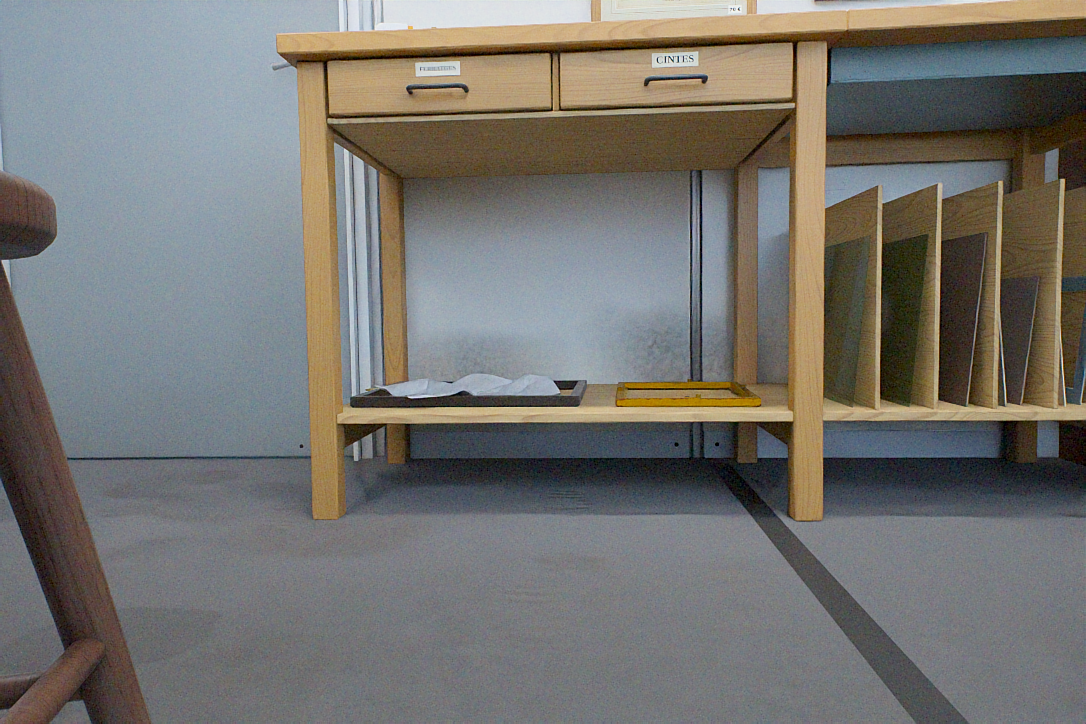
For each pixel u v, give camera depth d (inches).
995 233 55.19
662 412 56.65
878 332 55.96
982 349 57.12
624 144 65.13
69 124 82.97
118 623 19.58
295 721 29.59
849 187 78.05
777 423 62.72
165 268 83.26
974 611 39.29
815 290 54.92
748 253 76.23
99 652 18.77
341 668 33.89
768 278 79.14
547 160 71.39
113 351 84.23
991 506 59.68
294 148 81.51
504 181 80.33
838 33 52.71
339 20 79.19
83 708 31.01
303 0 80.48
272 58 81.07
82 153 83.07
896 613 39.10
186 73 81.78
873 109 63.55
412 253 81.45
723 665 33.60
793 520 56.34
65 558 18.36
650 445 80.95
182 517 60.04
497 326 81.33
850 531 53.41
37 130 83.24
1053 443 78.22
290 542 52.83
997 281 55.19
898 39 54.20
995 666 33.35
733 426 80.32
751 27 52.58
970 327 57.34
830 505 60.48
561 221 80.19
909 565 46.30
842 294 63.22
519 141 63.34
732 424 80.32
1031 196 57.95
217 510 61.99
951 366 59.78
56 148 83.23
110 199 83.19
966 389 57.19
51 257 84.02
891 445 79.29
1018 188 74.86
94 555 19.00
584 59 54.61
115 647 19.36
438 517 58.60
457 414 57.64
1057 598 40.97
